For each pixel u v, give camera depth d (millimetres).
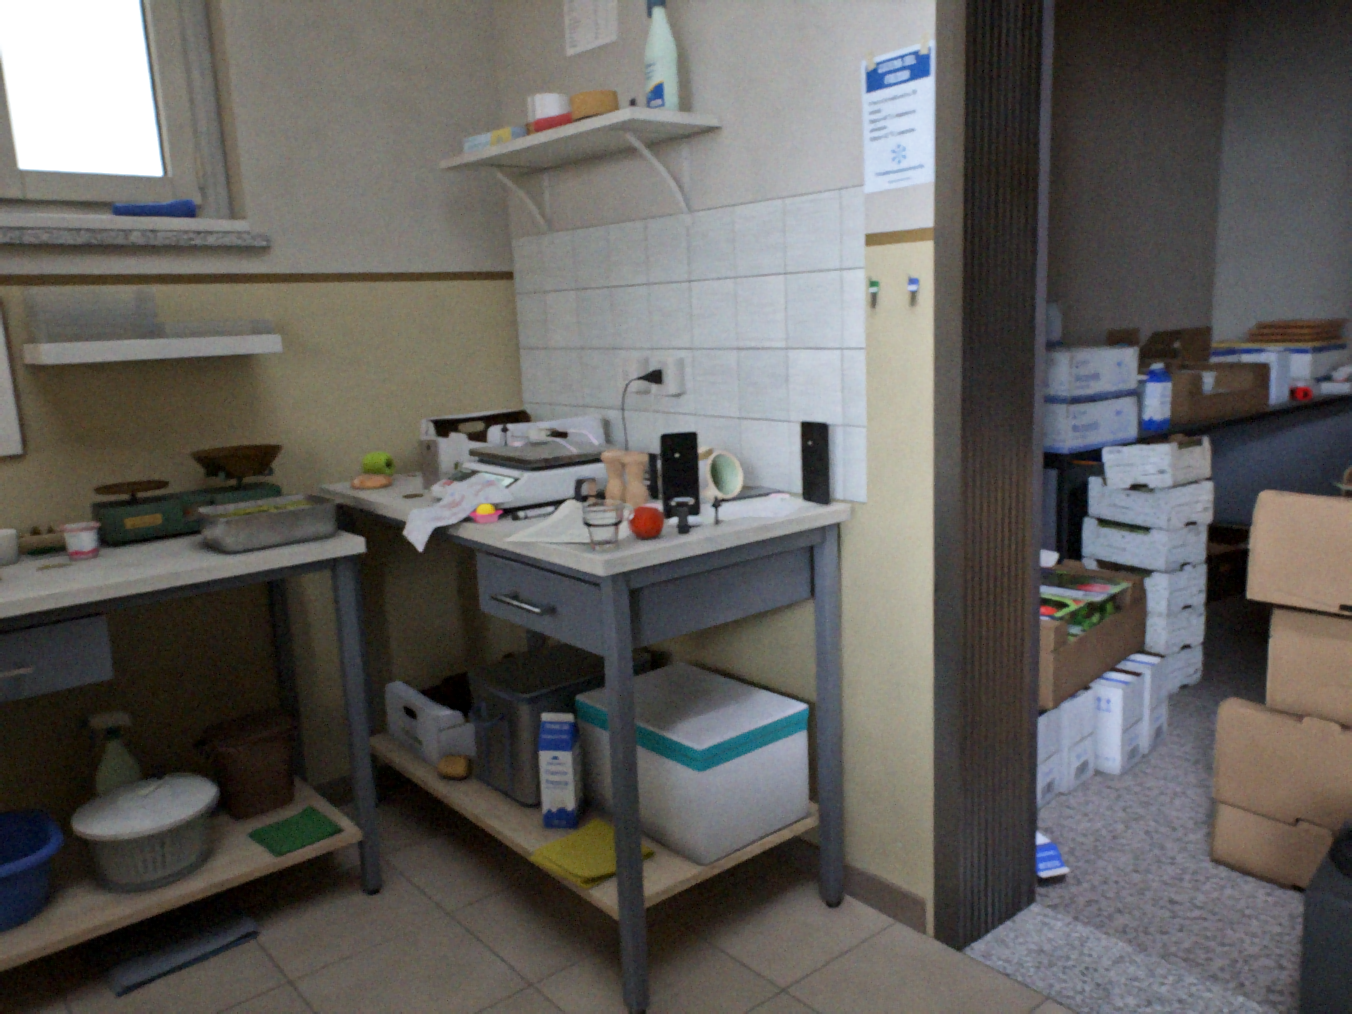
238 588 2579
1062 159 4584
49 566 2058
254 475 2417
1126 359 3494
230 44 2437
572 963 2084
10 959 1922
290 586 2659
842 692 2213
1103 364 3420
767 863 2422
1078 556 3618
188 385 2458
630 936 1874
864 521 2098
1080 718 2714
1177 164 5202
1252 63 5302
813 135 2056
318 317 2629
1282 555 2147
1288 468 5376
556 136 2294
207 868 2190
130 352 2192
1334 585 2085
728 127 2230
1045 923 2152
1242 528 4920
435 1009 1965
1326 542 2086
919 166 1880
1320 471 5268
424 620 2903
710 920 2207
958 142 1808
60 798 2388
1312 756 2161
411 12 2695
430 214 2785
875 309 2001
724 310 2320
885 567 2074
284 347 2585
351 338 2687
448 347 2858
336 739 2781
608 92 2250
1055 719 2643
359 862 2508
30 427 2272
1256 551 2181
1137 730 2833
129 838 2060
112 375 2358
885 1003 1928
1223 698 3287
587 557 1750
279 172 2534
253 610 2608
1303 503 2107
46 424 2289
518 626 3097
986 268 1881
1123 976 1980
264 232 2527
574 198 2685
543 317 2874
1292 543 2131
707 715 2133
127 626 2433
